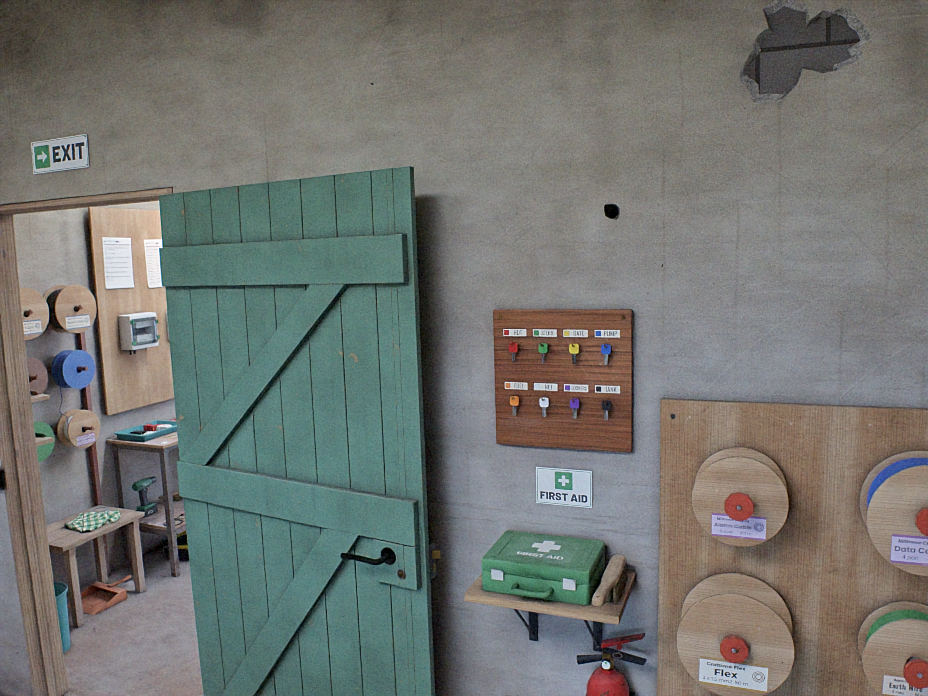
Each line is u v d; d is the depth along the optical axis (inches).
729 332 67.10
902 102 59.39
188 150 87.56
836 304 63.40
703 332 67.97
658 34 65.99
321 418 78.82
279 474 83.14
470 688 82.38
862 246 62.02
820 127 62.03
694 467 68.91
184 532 183.32
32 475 112.87
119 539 169.03
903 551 58.11
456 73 73.71
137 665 127.01
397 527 74.23
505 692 80.71
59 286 150.64
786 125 63.02
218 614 92.02
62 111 94.72
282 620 84.82
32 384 141.37
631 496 72.57
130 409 171.98
